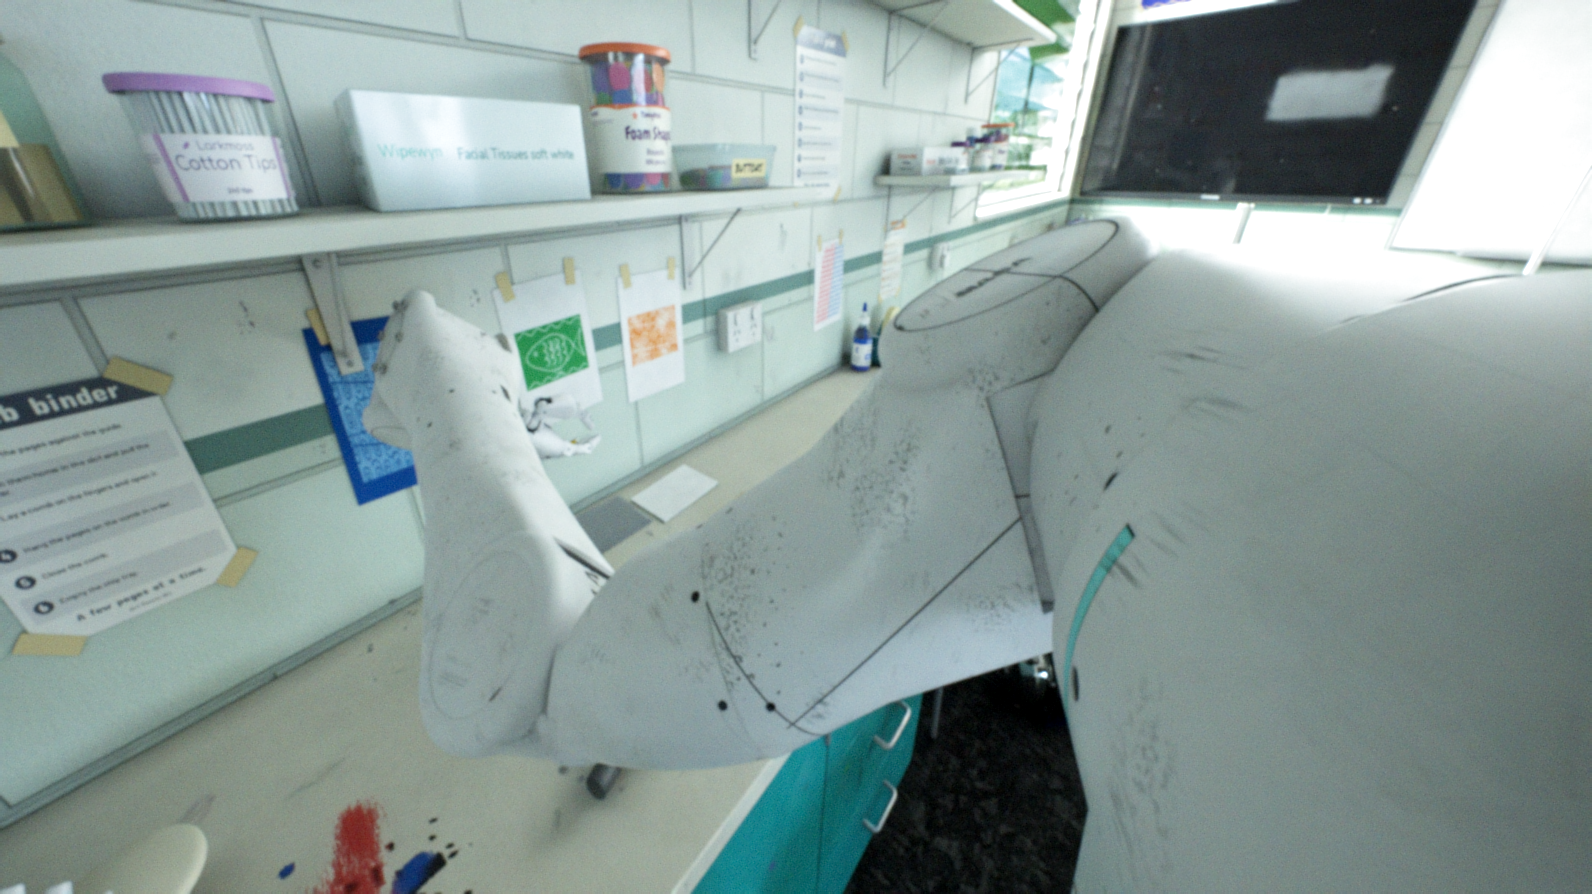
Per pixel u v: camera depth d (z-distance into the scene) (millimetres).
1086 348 123
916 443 154
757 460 1052
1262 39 2668
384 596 690
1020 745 1391
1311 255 95
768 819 611
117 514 484
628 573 211
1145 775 58
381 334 420
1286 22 2596
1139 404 92
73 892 385
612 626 198
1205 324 92
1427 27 2316
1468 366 51
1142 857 57
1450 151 2398
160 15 434
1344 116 2551
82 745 505
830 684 171
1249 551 56
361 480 634
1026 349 136
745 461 1049
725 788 501
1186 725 54
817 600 167
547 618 213
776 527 181
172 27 440
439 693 218
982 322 142
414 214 436
